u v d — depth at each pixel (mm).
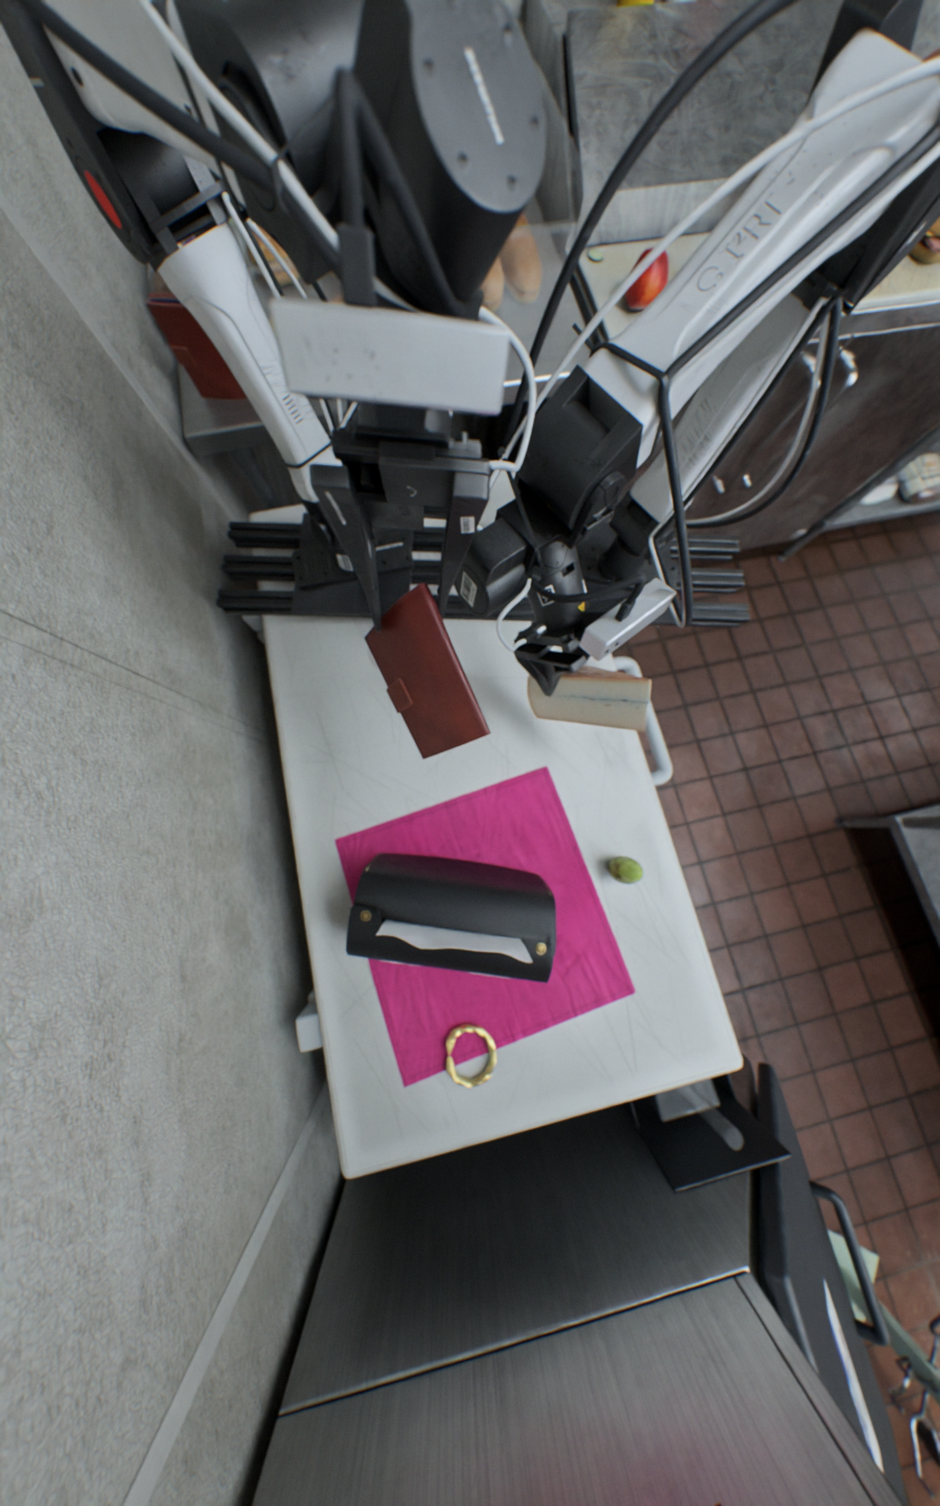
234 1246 395
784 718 1521
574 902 548
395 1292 450
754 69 648
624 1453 305
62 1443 229
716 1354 347
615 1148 568
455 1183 570
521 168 136
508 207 138
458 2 115
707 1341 356
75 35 137
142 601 472
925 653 1589
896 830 1242
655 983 531
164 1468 281
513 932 427
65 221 473
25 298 388
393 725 594
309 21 143
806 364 810
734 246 204
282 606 597
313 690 602
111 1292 275
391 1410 357
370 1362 394
